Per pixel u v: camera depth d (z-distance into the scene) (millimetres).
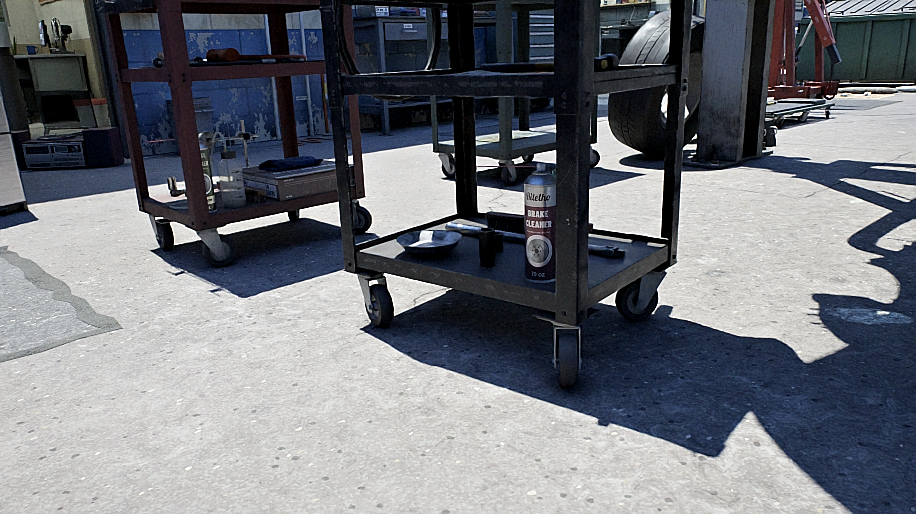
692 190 2976
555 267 1348
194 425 1203
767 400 1216
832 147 4008
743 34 3368
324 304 1768
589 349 1448
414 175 3592
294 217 2650
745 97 3484
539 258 1331
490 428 1159
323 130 5661
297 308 1747
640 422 1160
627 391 1266
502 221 1735
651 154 3756
